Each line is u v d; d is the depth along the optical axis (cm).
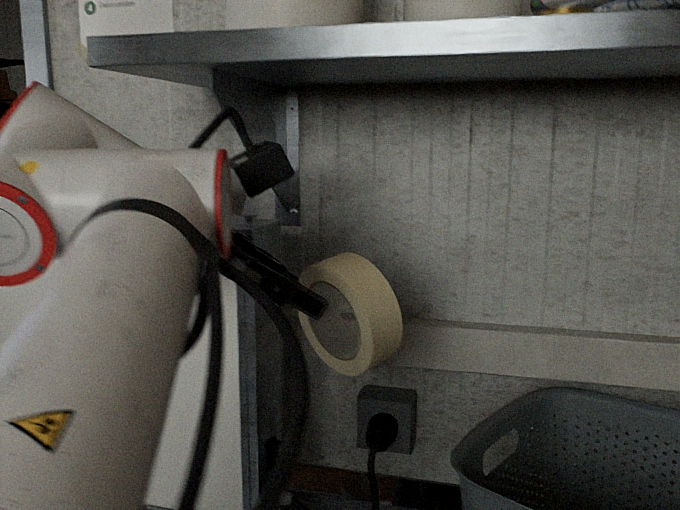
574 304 80.0
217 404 27.1
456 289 83.6
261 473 74.0
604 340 76.5
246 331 70.3
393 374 87.9
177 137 90.1
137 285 29.6
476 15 59.6
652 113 73.9
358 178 84.4
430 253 83.6
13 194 39.2
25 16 91.9
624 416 68.3
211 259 36.9
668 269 76.4
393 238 84.6
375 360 56.8
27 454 19.9
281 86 82.5
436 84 79.7
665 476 66.0
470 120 79.4
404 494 132.6
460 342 81.1
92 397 22.9
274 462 76.3
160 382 26.9
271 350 75.3
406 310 85.8
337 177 85.1
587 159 76.6
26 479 19.2
